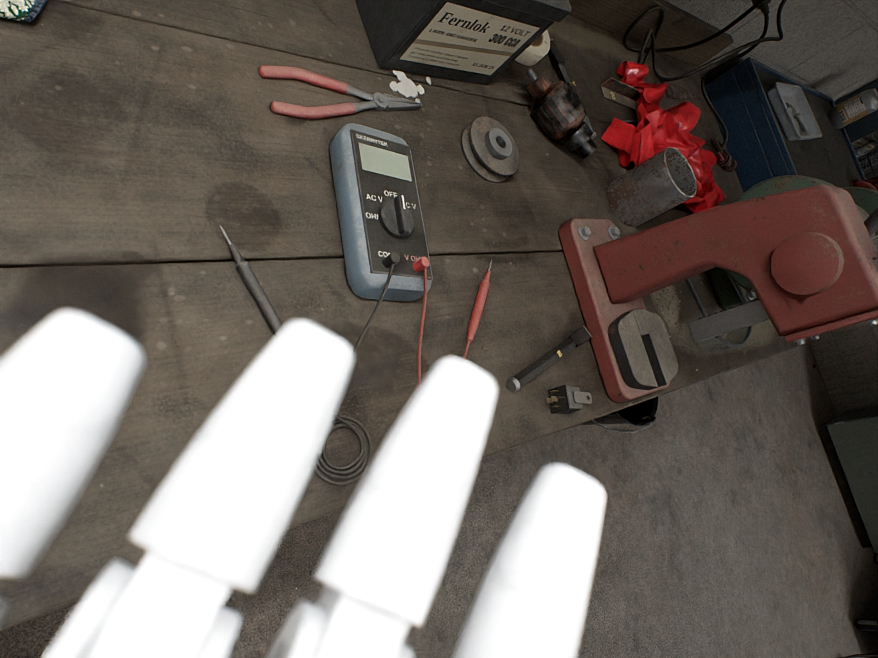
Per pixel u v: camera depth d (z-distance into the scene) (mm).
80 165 450
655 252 733
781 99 1381
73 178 444
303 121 596
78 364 57
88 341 58
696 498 2431
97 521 390
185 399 447
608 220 855
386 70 696
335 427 509
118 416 61
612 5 1037
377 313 583
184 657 55
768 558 2644
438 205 683
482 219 724
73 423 55
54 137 444
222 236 505
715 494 2529
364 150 580
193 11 554
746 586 2468
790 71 1620
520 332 707
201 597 58
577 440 2077
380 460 73
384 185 584
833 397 3657
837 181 1586
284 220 548
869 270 571
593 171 924
